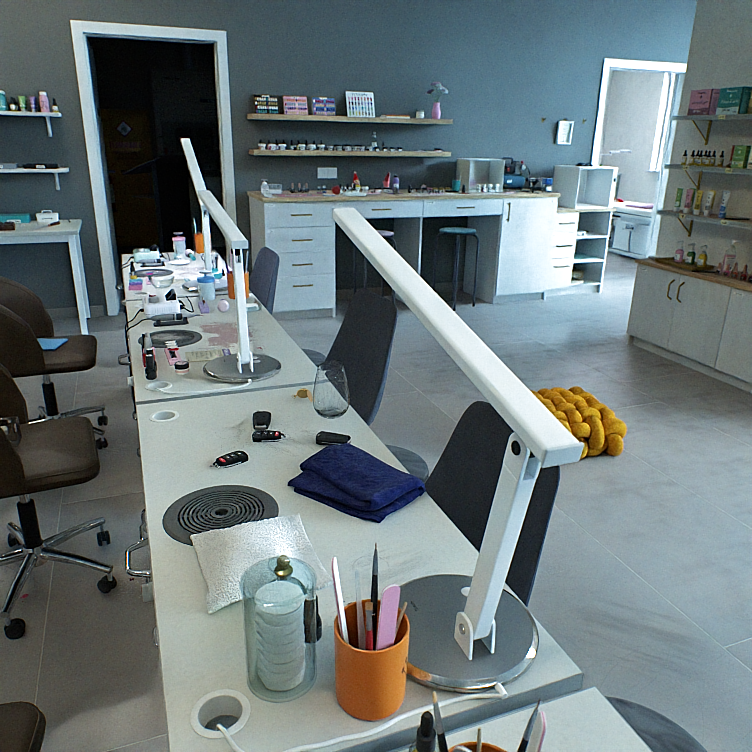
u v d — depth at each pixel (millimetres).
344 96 5312
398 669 707
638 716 1129
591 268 6384
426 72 5485
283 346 1976
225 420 1461
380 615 667
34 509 2046
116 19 4584
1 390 2099
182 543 1023
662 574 2236
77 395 3642
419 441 3174
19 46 4438
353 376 2404
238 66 4960
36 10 4406
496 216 5588
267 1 4883
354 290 5485
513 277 5762
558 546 2379
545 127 6049
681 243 4395
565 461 594
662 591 2152
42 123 4632
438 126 5679
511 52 5692
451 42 5476
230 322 2214
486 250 5803
